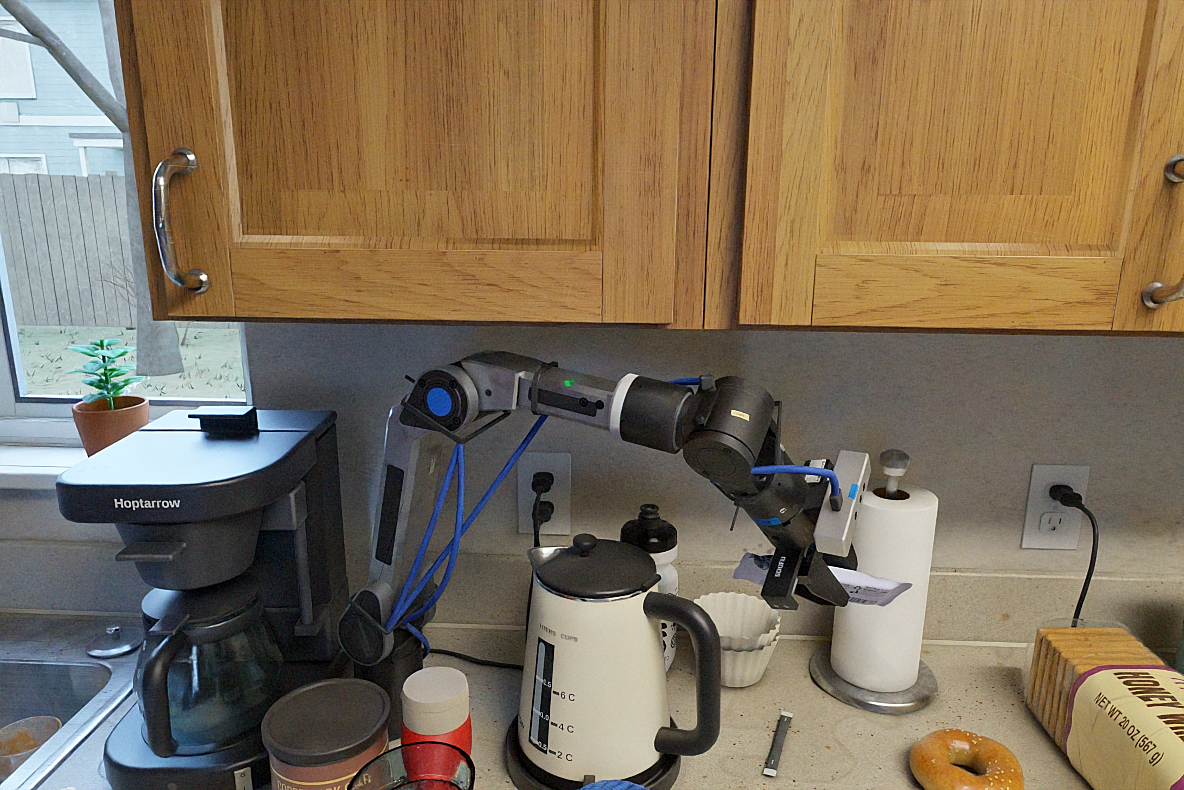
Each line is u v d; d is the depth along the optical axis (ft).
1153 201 2.025
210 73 2.067
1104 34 1.949
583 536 2.596
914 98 1.999
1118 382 3.236
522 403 2.349
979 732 2.900
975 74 1.979
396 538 2.643
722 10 2.030
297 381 3.409
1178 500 3.340
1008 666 3.306
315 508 2.892
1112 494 3.348
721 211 2.148
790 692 3.122
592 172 2.101
